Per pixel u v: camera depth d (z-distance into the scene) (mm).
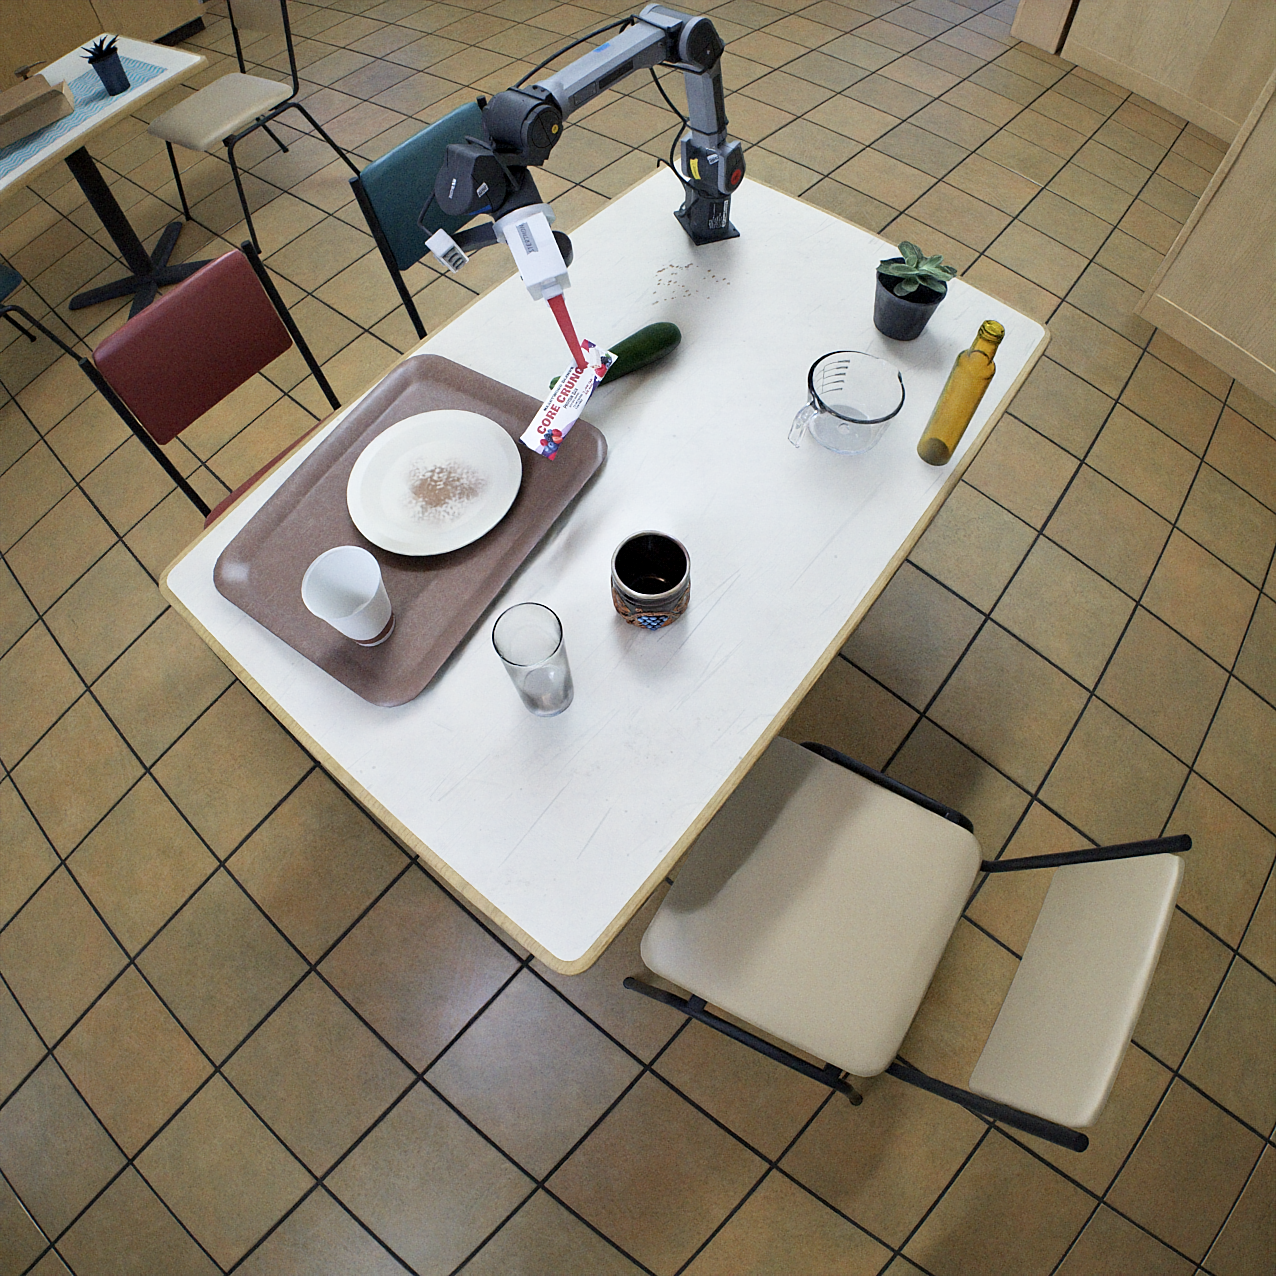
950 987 1379
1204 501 1862
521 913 766
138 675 1692
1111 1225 1143
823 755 1176
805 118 2642
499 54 2932
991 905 1445
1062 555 1791
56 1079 1284
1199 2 2382
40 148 1517
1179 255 1932
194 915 1453
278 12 1911
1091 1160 1207
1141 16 2608
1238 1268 1065
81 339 2227
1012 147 2598
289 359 2116
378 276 2260
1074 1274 1107
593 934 756
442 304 2189
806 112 2667
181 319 1130
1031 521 1834
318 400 2039
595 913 766
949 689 1649
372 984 1403
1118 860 794
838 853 1078
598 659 886
